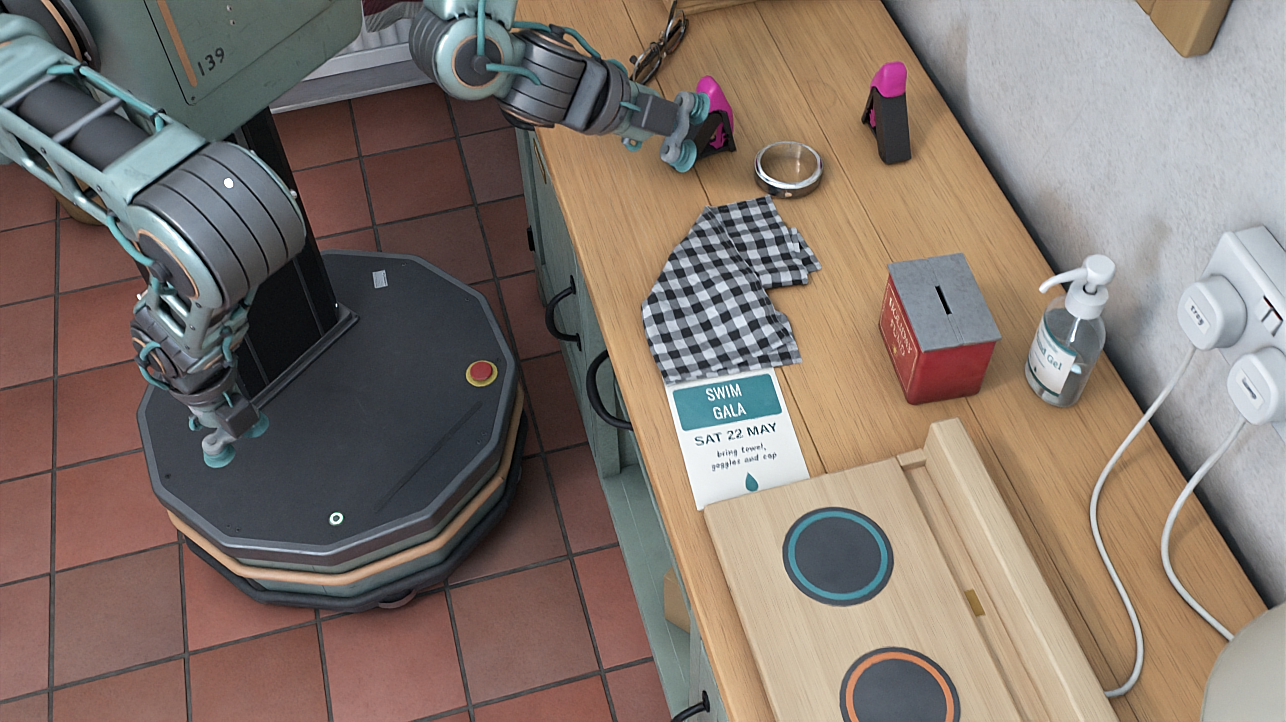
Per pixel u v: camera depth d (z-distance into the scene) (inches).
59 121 36.47
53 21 41.54
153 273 33.65
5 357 87.14
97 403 84.52
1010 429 43.88
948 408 44.50
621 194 51.39
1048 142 48.02
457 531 71.84
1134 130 42.16
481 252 91.94
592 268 48.97
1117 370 46.90
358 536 66.35
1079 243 47.49
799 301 47.67
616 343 46.68
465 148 98.71
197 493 68.21
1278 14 34.13
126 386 85.33
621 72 44.49
